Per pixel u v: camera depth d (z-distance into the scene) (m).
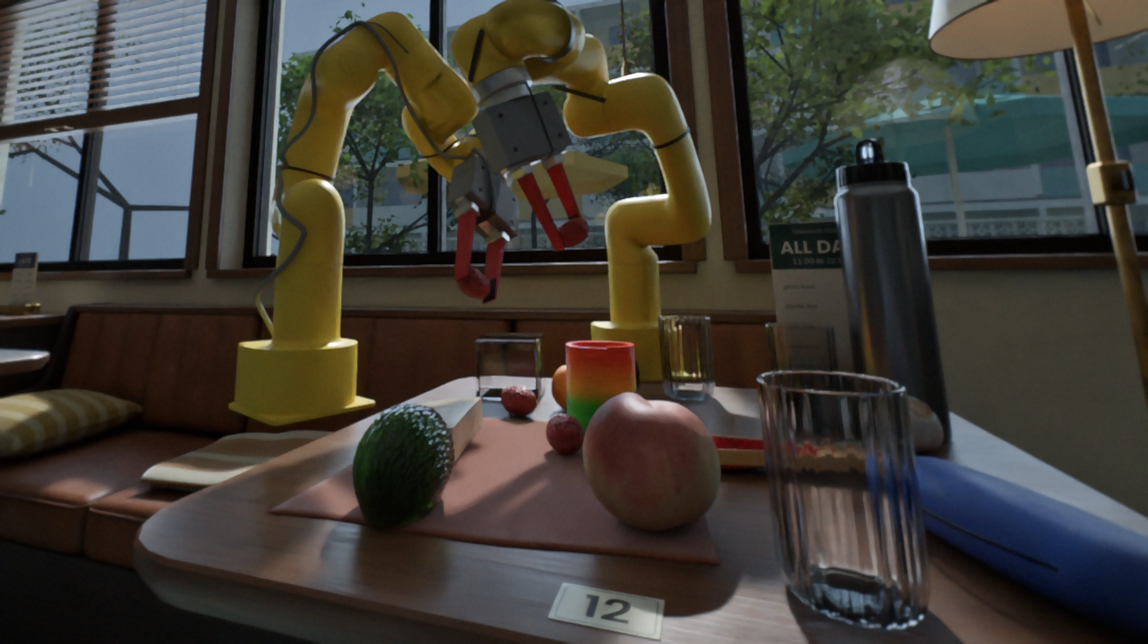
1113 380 1.111
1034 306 1.171
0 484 1.275
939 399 0.520
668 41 1.508
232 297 1.882
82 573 1.156
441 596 0.276
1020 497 0.289
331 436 0.557
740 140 1.512
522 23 0.660
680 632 0.246
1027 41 1.134
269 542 0.334
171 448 1.502
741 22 1.582
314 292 0.675
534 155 0.688
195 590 0.304
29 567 1.207
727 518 0.361
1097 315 1.135
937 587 0.280
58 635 1.151
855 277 0.565
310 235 0.683
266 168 2.101
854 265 0.567
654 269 0.899
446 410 0.532
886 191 0.555
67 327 1.907
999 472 0.440
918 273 0.539
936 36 1.113
